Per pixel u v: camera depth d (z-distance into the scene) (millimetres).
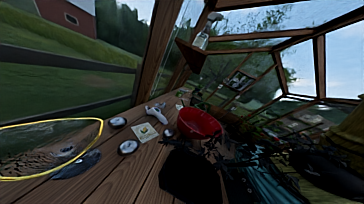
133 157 244
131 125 345
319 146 189
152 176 222
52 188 149
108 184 179
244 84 1817
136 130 331
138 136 310
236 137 1778
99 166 198
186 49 452
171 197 200
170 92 1066
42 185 147
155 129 380
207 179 223
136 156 249
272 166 253
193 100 1046
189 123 543
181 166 220
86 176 177
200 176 206
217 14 380
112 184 181
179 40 390
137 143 242
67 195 149
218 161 144
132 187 189
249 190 187
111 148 242
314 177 174
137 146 235
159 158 271
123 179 195
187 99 1096
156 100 670
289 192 186
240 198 321
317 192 176
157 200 187
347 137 137
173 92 1129
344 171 152
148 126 376
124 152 209
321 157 179
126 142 230
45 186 148
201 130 502
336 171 156
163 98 773
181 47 456
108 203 158
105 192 168
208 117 524
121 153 207
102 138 256
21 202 128
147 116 440
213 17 389
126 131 311
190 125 528
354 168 146
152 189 199
